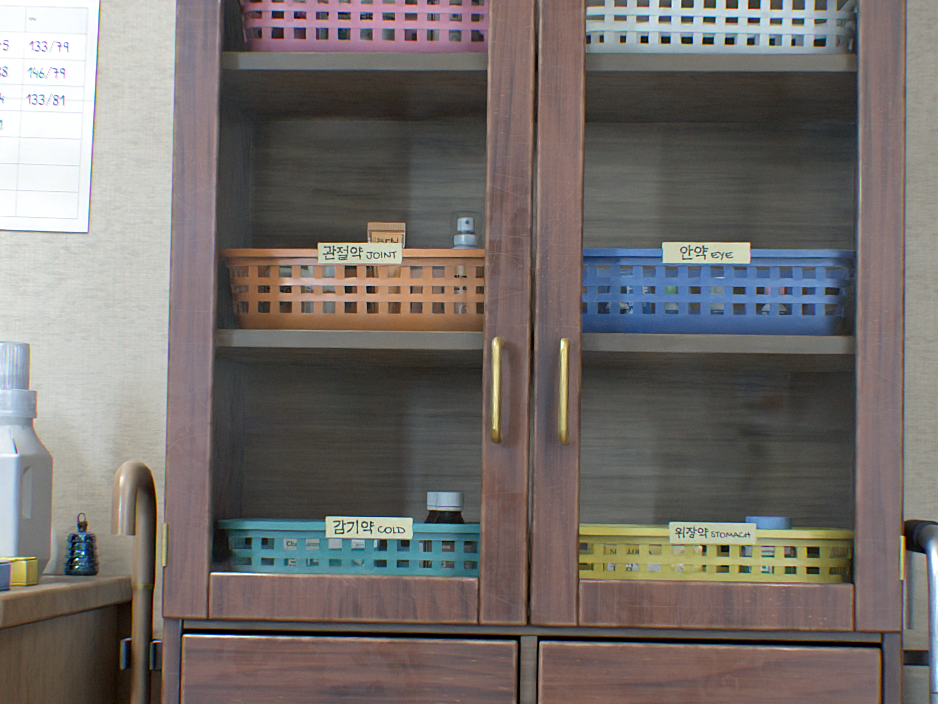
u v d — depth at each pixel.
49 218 2.685
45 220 2.685
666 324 2.342
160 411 2.665
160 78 2.688
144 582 2.391
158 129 2.685
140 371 2.670
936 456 2.604
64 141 2.689
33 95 2.695
